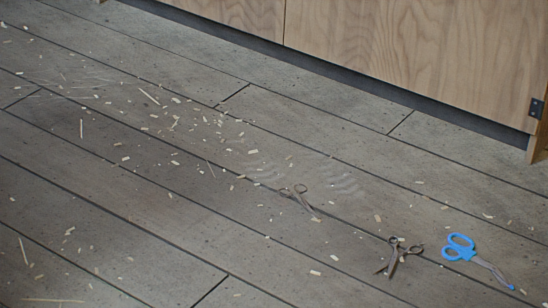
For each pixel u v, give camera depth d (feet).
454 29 6.875
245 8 7.975
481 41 6.789
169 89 7.814
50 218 6.308
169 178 6.762
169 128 7.299
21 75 7.910
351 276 5.964
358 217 6.467
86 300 5.663
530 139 6.995
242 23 8.073
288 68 8.213
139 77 7.963
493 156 7.179
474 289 5.899
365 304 5.739
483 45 6.794
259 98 7.758
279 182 6.773
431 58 7.109
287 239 6.240
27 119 7.341
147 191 6.612
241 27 8.101
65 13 8.939
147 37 8.595
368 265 6.053
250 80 8.006
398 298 5.808
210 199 6.573
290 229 6.331
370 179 6.853
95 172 6.776
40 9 8.992
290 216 6.450
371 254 6.147
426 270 6.035
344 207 6.556
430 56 7.106
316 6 7.523
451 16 6.840
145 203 6.494
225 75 8.052
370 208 6.559
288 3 7.677
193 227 6.296
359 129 7.423
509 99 6.873
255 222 6.378
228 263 6.004
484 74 6.901
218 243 6.168
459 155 7.171
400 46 7.225
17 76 7.917
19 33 8.556
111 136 7.189
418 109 7.680
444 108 7.525
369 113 7.637
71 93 7.695
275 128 7.381
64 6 9.077
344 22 7.433
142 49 8.387
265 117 7.512
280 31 7.864
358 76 7.888
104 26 8.753
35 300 5.634
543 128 7.022
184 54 8.348
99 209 6.415
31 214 6.335
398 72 7.349
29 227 6.217
